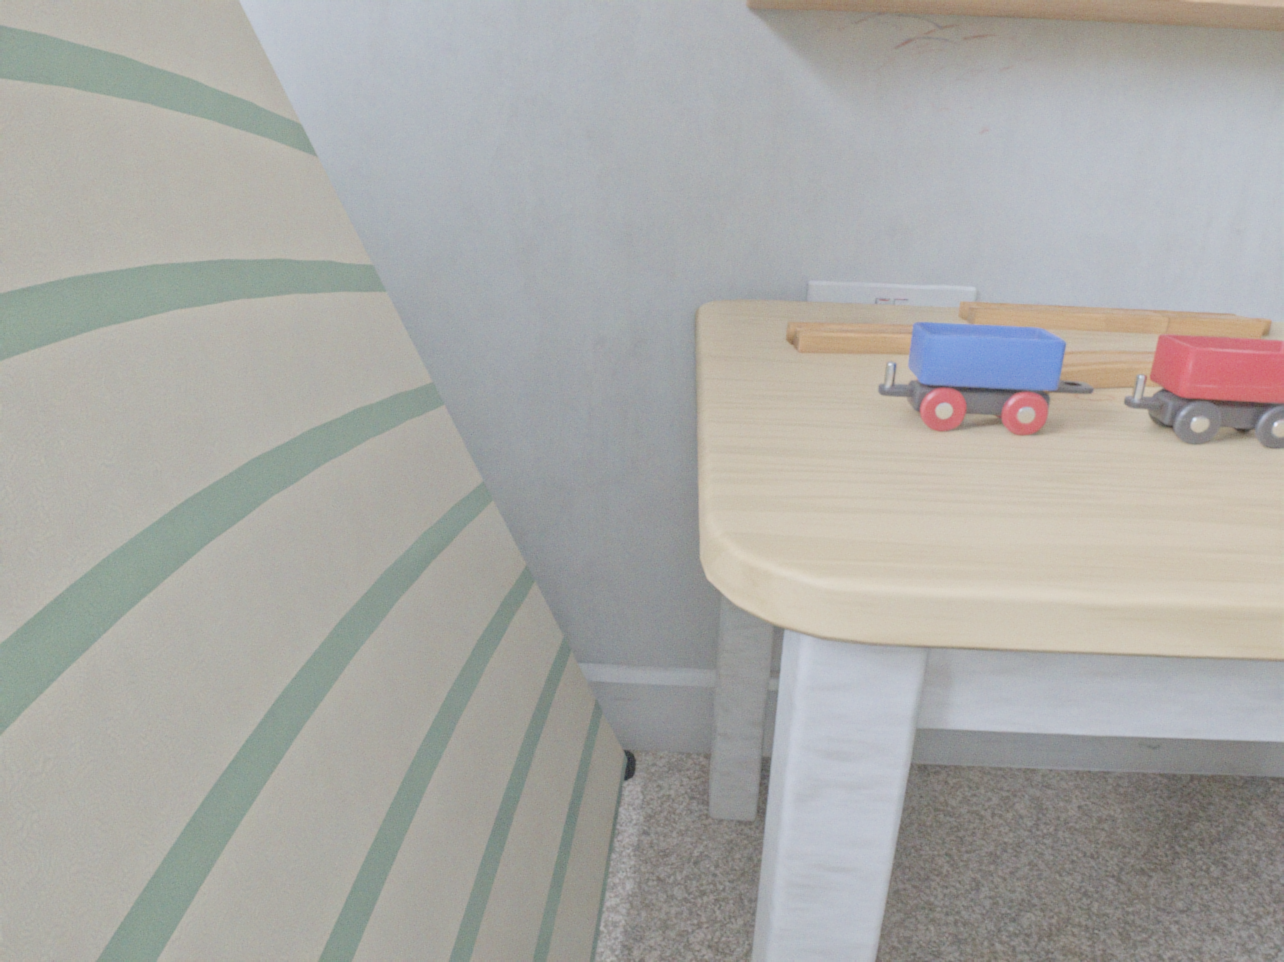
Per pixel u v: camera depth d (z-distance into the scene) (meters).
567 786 0.683
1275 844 0.808
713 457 0.349
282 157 0.466
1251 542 0.283
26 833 0.233
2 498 0.255
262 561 0.376
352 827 0.388
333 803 0.379
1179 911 0.733
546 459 0.832
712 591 0.872
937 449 0.366
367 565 0.465
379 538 0.485
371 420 0.505
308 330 0.459
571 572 0.872
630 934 0.705
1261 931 0.713
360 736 0.415
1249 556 0.273
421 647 0.502
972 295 0.750
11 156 0.291
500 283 0.776
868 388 0.460
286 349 0.435
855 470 0.339
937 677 0.315
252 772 0.333
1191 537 0.286
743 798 0.818
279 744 0.354
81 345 0.303
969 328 0.401
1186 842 0.810
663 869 0.772
